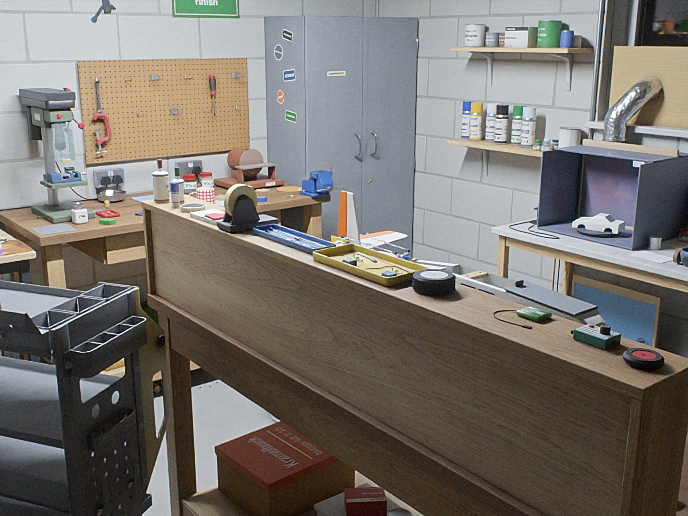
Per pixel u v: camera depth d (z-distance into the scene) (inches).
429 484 61.74
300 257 70.40
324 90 166.26
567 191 142.36
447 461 59.07
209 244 84.22
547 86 154.48
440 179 182.15
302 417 75.18
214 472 123.62
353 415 66.73
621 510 46.67
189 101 163.69
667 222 130.08
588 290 147.97
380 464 66.45
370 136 176.83
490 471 55.92
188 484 103.15
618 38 145.69
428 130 182.62
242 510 100.20
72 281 157.14
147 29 155.77
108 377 88.50
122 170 156.95
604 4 141.91
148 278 96.98
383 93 176.54
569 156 140.52
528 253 165.13
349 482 104.30
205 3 162.02
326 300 68.58
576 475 49.82
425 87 181.01
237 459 99.97
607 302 145.09
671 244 128.98
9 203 146.36
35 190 148.83
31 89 139.39
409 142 184.65
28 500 77.96
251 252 77.46
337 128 170.55
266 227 79.85
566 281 155.73
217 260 83.38
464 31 169.01
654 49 137.03
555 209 141.26
